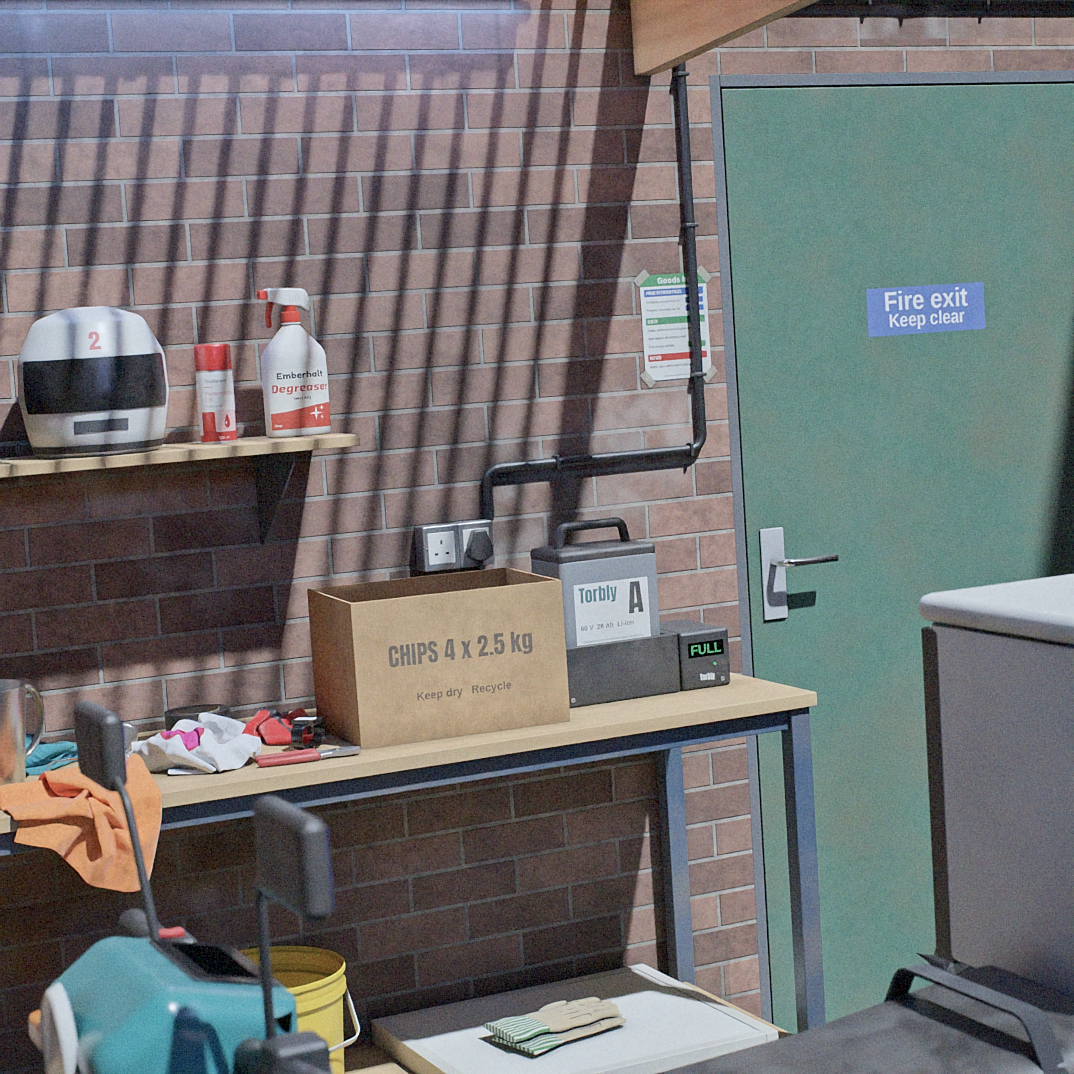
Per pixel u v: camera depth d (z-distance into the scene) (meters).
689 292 4.453
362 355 4.171
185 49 3.988
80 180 3.921
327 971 3.974
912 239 4.692
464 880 4.331
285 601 4.135
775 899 4.645
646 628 4.069
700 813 4.553
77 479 3.952
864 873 4.739
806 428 4.607
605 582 4.027
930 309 4.722
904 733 4.762
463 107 4.229
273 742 3.813
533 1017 4.093
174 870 4.074
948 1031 2.339
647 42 4.320
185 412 4.030
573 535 4.387
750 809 4.605
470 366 4.269
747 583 4.568
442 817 4.302
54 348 3.701
